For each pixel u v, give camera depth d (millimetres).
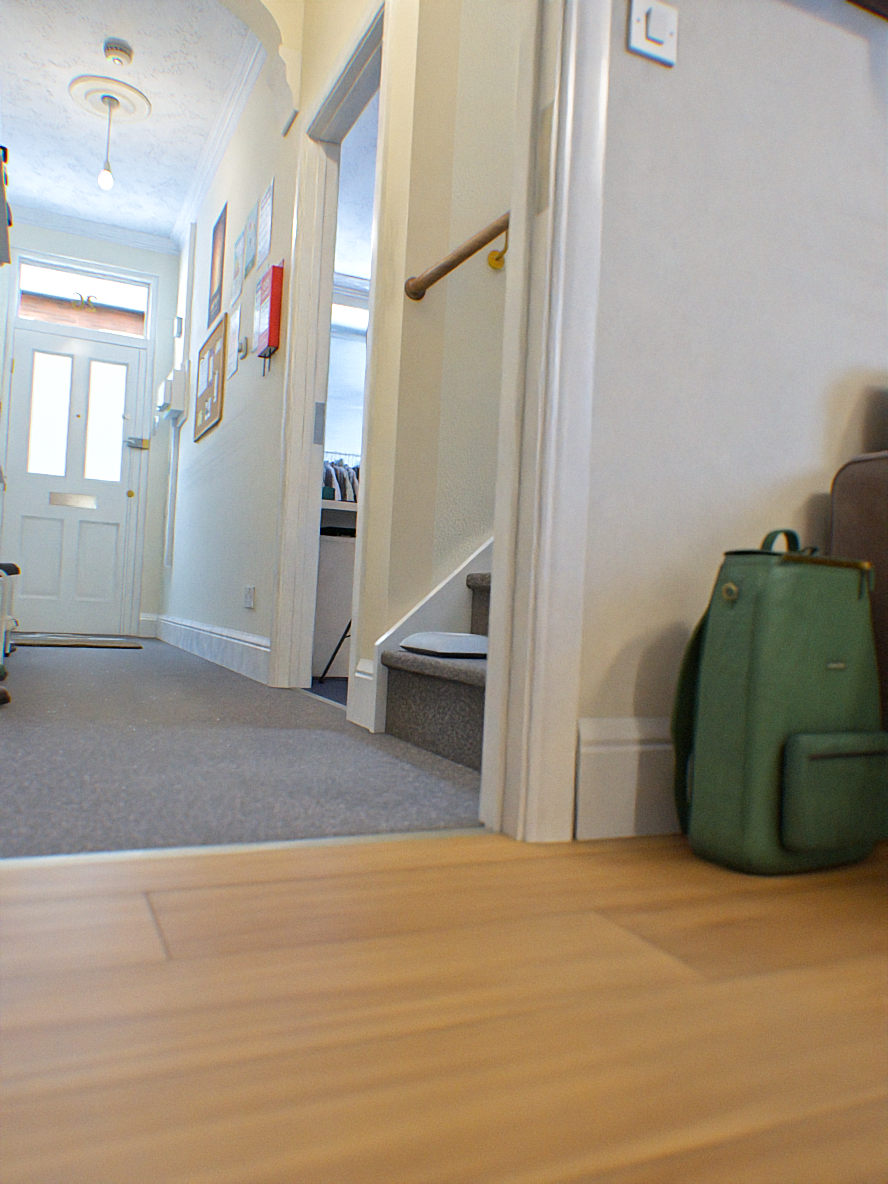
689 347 1352
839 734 1143
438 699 1920
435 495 2289
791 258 1442
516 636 1263
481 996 728
